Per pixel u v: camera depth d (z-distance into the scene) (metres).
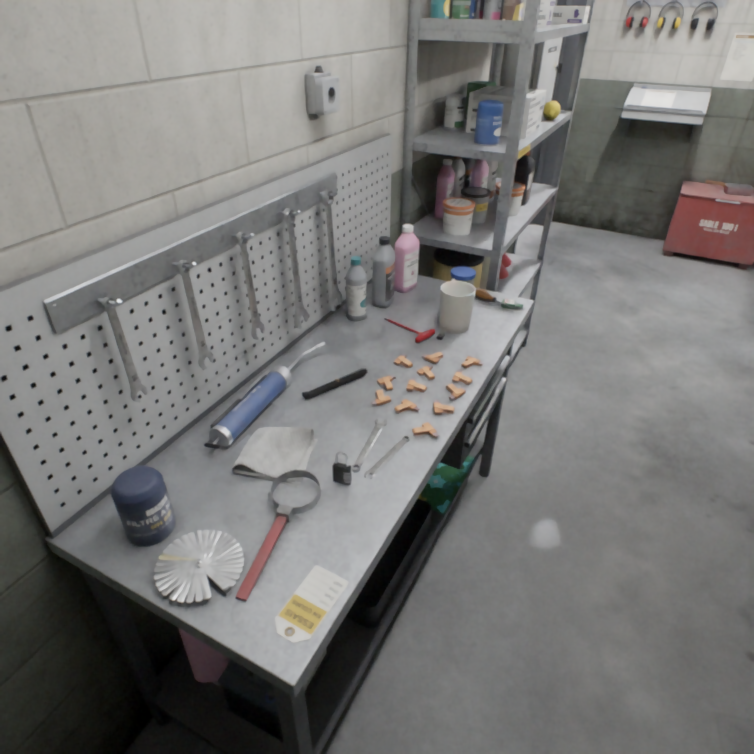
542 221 5.022
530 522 2.190
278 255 1.474
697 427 2.687
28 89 0.827
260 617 0.942
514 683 1.675
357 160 1.706
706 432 2.656
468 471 2.197
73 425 1.039
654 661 1.735
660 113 3.994
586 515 2.223
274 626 0.929
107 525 1.102
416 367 1.582
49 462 1.015
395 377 1.525
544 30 1.773
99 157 0.959
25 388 0.932
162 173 1.088
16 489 0.994
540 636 1.800
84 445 1.075
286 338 1.624
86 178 0.948
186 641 1.345
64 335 0.970
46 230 0.911
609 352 3.250
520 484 2.361
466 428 1.719
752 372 3.089
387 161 1.887
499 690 1.658
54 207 0.912
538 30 1.769
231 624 0.931
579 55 2.447
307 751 1.142
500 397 2.137
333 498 1.167
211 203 1.223
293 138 1.427
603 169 4.715
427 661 1.728
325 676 1.532
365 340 1.703
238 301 1.401
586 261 4.372
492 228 2.254
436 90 2.137
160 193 1.097
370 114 1.741
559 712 1.609
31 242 0.894
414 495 1.187
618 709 1.617
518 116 1.779
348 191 1.709
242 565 1.021
